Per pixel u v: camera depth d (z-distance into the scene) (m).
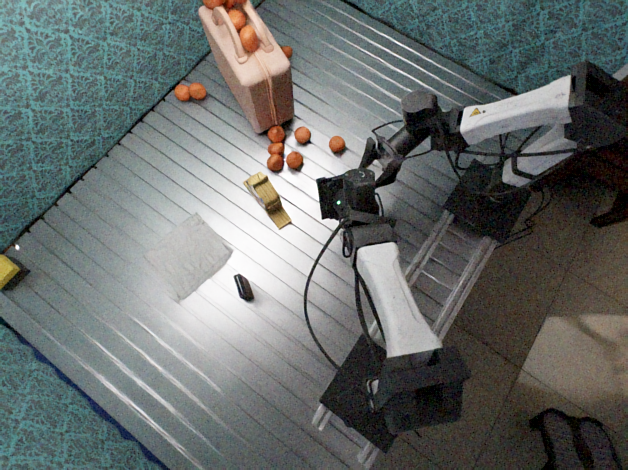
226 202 0.934
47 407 0.678
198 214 0.919
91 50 0.777
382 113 1.031
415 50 1.107
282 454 0.754
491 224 0.879
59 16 0.684
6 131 0.724
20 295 0.848
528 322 1.593
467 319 1.592
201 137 0.994
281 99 0.886
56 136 0.820
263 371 0.806
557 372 1.529
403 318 0.407
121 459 0.682
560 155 0.636
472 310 1.605
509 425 1.460
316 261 0.535
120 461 0.676
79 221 0.911
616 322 1.600
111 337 0.822
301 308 0.851
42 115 0.763
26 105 0.723
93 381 0.792
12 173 0.785
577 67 0.520
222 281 0.868
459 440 1.439
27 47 0.667
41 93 0.734
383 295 0.436
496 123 0.607
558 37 0.871
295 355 0.817
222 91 1.045
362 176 0.540
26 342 1.094
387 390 0.372
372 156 0.743
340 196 0.634
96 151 0.940
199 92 0.999
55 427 0.654
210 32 0.827
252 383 0.797
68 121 0.822
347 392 0.753
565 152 0.589
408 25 1.101
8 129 0.724
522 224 1.741
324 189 0.642
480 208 0.892
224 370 0.804
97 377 0.796
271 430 0.779
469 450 1.429
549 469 1.297
